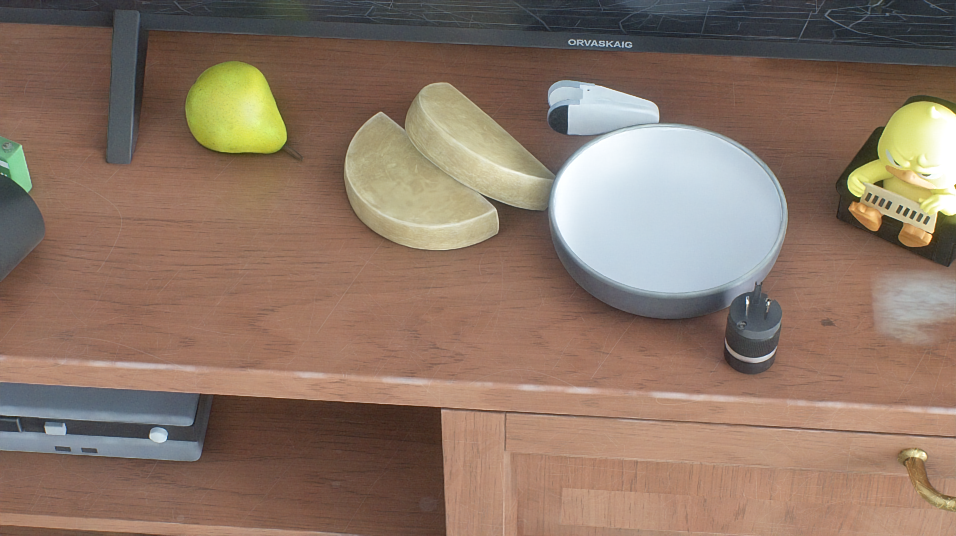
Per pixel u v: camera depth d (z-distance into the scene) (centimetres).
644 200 144.5
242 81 144.7
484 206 141.3
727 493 142.4
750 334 131.0
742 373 134.6
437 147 142.4
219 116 144.1
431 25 147.2
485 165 141.2
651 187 145.3
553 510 145.9
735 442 137.3
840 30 144.4
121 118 148.5
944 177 136.4
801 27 144.5
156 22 149.3
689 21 144.9
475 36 147.8
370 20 147.3
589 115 148.4
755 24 144.6
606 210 143.9
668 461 139.9
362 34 148.5
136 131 149.7
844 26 144.1
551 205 139.4
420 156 144.8
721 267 140.1
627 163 145.9
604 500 144.1
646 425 136.6
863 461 137.8
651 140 145.6
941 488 140.5
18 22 150.4
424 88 147.8
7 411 157.9
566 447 139.3
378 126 147.1
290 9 147.1
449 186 142.7
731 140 143.5
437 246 141.8
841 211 142.9
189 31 149.9
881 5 142.3
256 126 145.2
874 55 146.0
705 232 142.3
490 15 146.0
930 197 136.6
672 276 139.6
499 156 142.5
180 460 161.2
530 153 145.4
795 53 146.5
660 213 143.6
